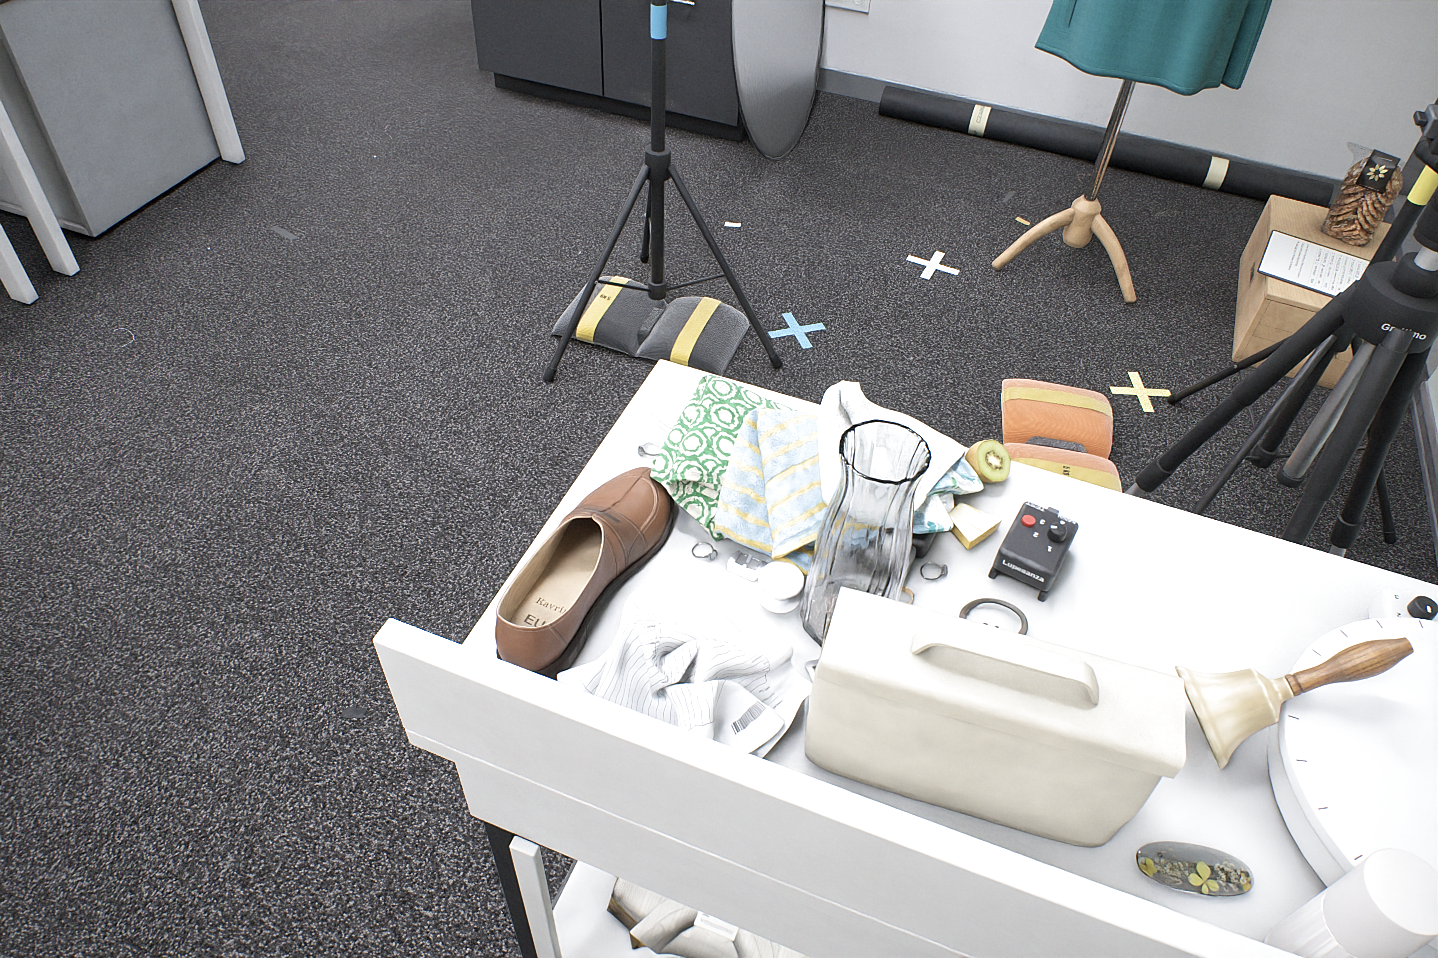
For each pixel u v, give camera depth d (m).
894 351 2.332
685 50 2.811
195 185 2.719
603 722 0.644
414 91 3.170
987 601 0.870
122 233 2.541
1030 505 0.908
